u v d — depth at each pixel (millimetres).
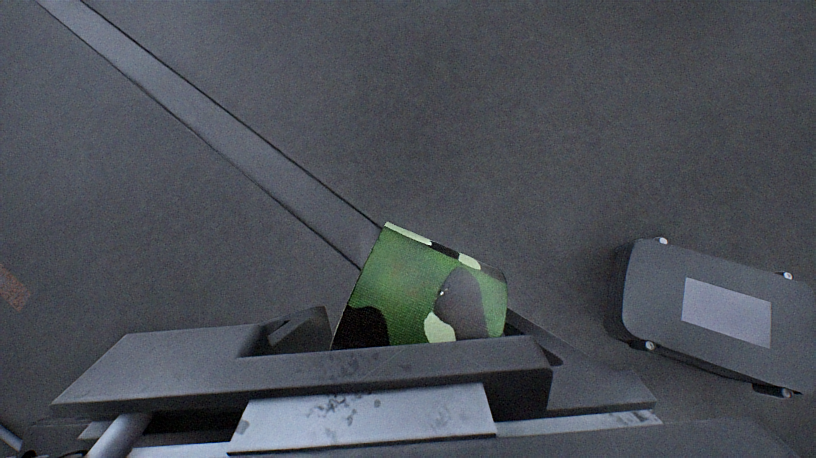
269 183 301
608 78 301
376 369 50
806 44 297
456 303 82
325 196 292
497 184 274
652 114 285
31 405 243
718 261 198
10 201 308
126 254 280
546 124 290
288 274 262
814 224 243
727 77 292
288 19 361
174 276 269
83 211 298
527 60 316
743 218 249
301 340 84
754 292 190
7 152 330
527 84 306
